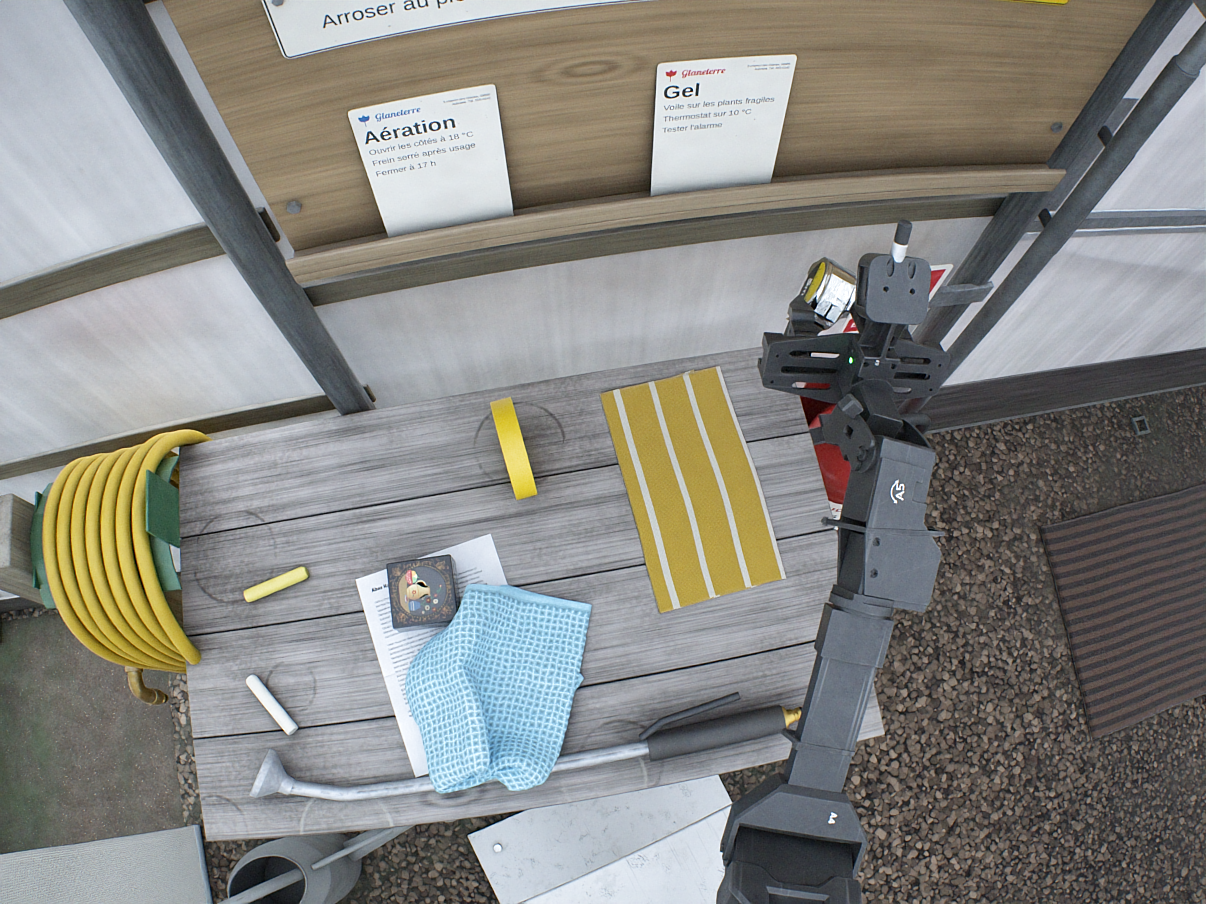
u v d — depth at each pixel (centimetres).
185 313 77.8
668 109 56.0
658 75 52.9
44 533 77.1
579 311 95.6
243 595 89.4
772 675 87.4
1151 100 53.5
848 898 48.9
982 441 189.8
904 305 52.4
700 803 161.2
